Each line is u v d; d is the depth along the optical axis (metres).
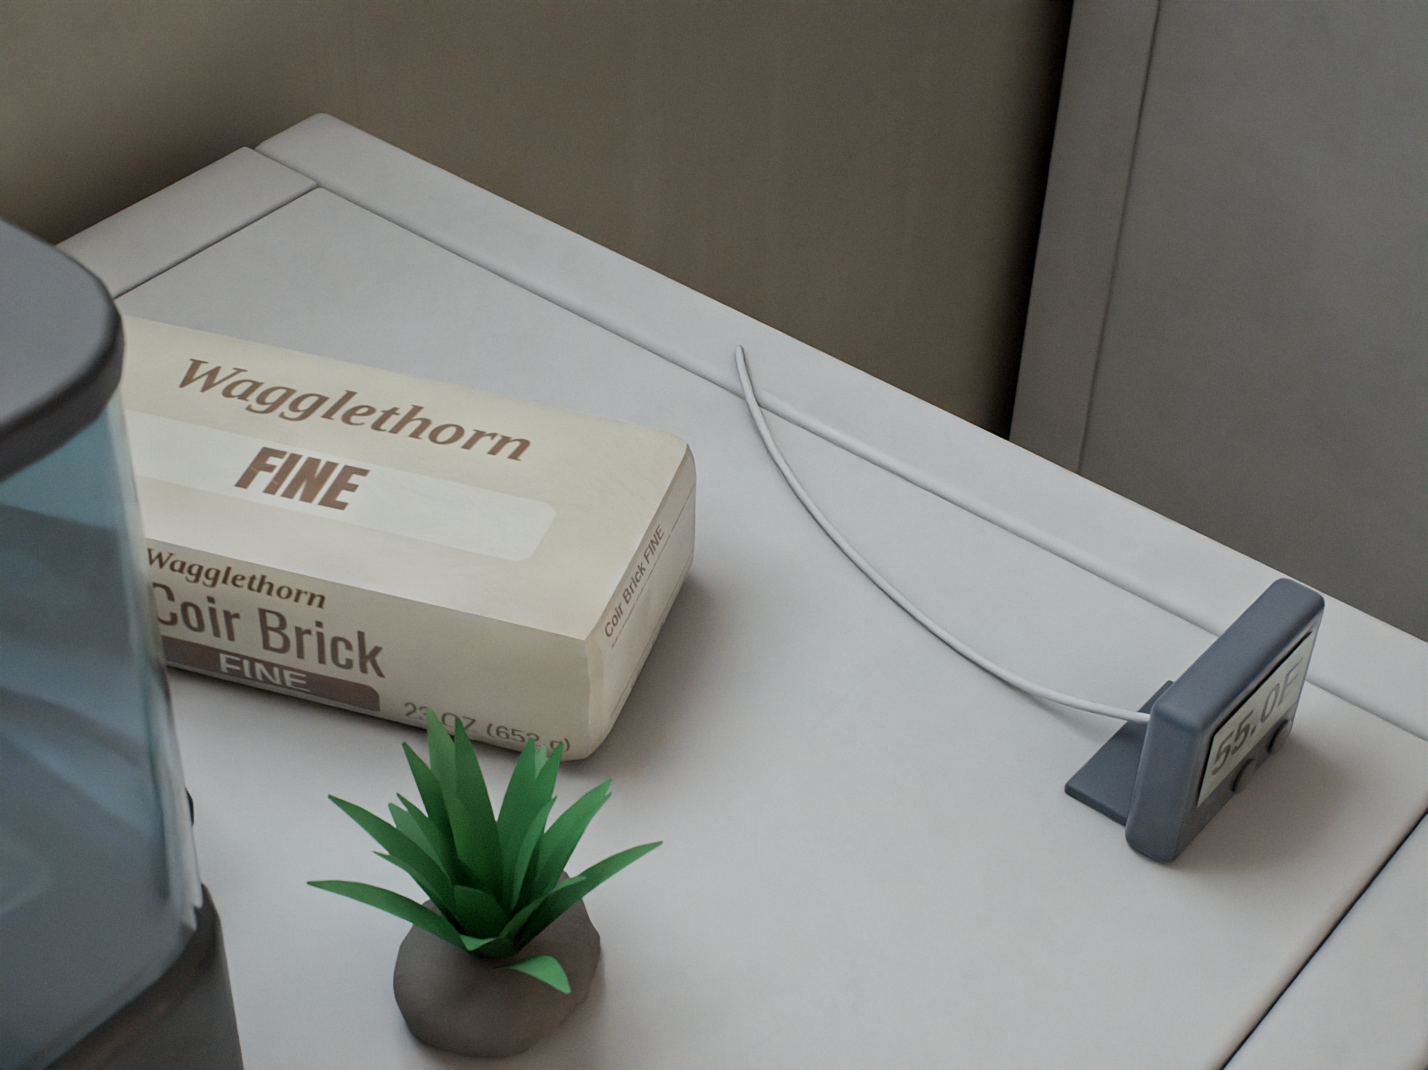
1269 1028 0.603
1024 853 0.644
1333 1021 0.605
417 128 1.030
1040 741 0.677
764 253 1.315
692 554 0.711
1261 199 1.423
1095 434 1.604
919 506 0.755
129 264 0.841
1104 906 0.631
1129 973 0.614
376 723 0.673
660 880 0.633
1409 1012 0.608
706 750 0.670
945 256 1.497
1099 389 1.581
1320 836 0.653
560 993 0.585
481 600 0.634
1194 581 0.732
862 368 1.474
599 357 0.809
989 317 1.591
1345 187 1.382
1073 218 1.516
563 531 0.655
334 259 0.848
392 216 0.873
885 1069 0.589
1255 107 1.393
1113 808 0.653
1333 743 0.680
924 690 0.691
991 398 1.653
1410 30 1.305
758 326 0.826
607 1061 0.588
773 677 0.693
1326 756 0.676
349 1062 0.585
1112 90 1.446
